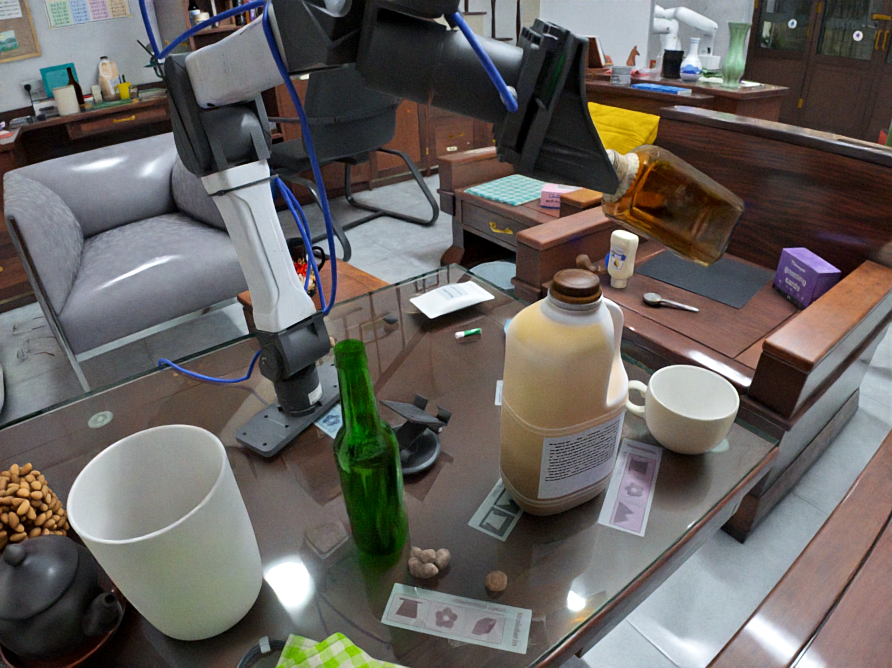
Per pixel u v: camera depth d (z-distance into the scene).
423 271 2.426
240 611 0.459
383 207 3.228
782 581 0.660
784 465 1.163
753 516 1.129
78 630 0.421
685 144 1.548
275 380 0.668
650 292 1.365
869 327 1.125
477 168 2.216
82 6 2.776
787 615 0.617
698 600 1.039
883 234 1.180
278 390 0.701
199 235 1.595
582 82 0.338
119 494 0.454
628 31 2.670
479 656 0.457
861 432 1.420
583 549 0.549
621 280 1.377
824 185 1.261
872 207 1.181
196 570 0.398
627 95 2.015
